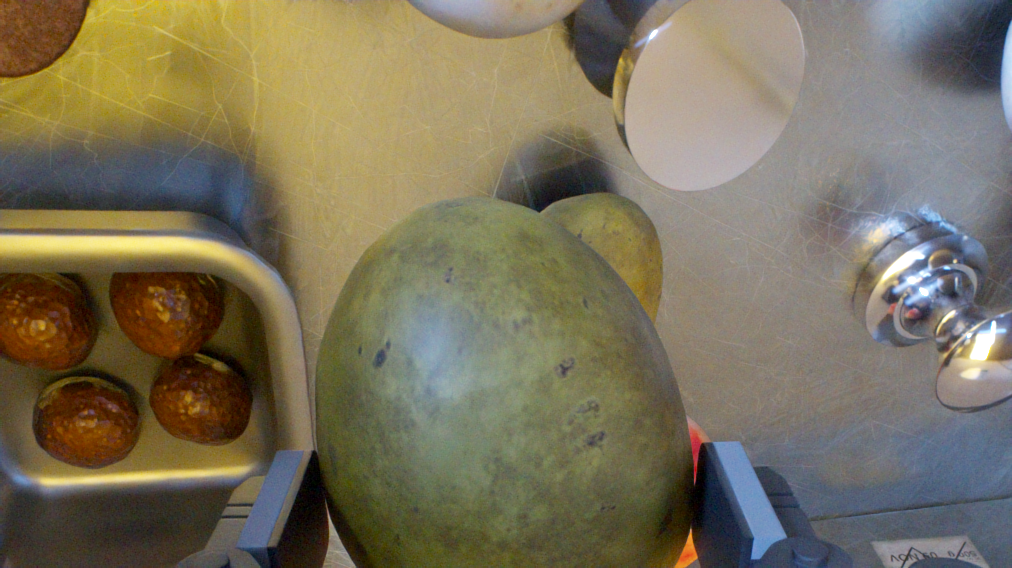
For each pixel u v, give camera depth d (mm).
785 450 531
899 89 397
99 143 352
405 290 143
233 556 141
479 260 142
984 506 591
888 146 414
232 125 356
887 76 392
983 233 455
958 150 422
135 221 354
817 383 501
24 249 310
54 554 427
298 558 159
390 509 154
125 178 362
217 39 336
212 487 463
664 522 161
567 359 141
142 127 351
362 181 379
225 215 378
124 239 313
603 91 358
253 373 428
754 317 462
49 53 319
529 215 151
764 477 168
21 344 364
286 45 341
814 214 429
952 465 568
